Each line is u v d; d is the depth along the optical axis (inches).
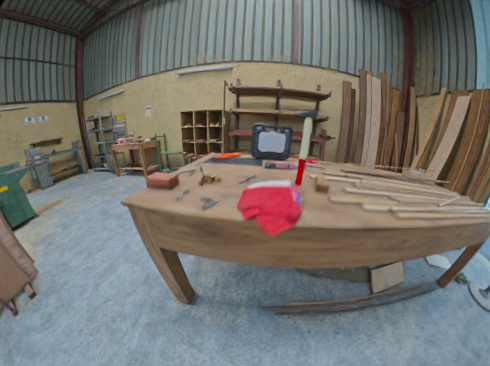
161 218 15.64
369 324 20.55
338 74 80.07
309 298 30.18
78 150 109.04
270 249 15.52
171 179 19.10
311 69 82.04
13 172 25.18
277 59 84.95
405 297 23.55
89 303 19.74
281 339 21.28
